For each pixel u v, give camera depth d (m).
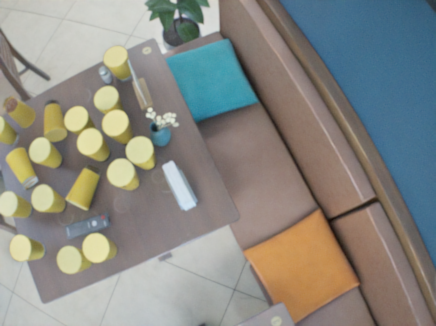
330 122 1.112
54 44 2.249
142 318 1.809
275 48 1.182
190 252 1.890
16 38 2.288
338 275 1.311
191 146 1.242
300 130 1.312
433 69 0.642
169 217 1.186
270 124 1.566
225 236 1.906
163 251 1.160
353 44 0.899
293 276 1.304
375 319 1.346
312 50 1.122
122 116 1.124
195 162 1.228
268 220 1.467
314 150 1.268
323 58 1.104
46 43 2.256
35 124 1.286
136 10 2.284
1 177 2.026
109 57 1.181
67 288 1.134
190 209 1.190
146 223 1.183
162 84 1.304
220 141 1.554
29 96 1.650
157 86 1.303
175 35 1.989
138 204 1.199
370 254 1.153
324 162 1.227
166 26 1.701
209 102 1.499
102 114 1.284
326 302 1.316
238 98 1.513
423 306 0.957
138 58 1.336
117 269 1.148
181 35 1.785
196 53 1.559
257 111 1.582
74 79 1.326
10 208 1.064
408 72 0.731
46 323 1.803
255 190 1.498
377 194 1.055
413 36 0.652
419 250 0.954
